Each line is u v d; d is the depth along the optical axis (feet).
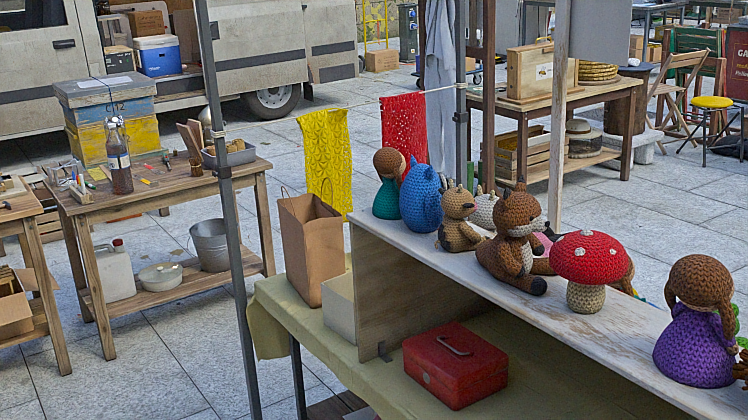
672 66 18.424
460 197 4.509
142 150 16.026
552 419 5.041
